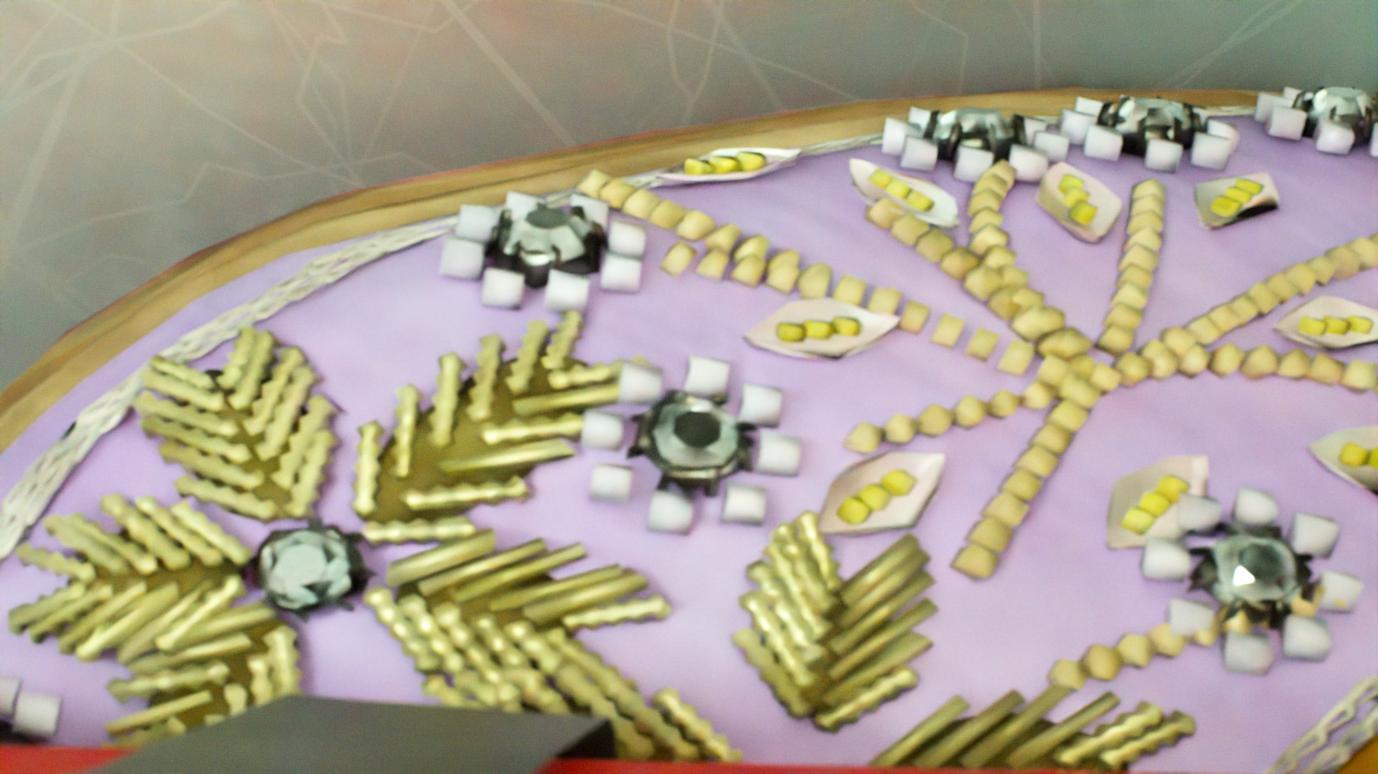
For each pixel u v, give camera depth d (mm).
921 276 103
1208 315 101
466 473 93
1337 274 107
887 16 129
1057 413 96
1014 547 95
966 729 91
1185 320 103
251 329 97
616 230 100
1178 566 93
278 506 93
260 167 124
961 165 108
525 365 95
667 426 92
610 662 92
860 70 129
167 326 102
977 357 99
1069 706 93
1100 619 94
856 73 129
